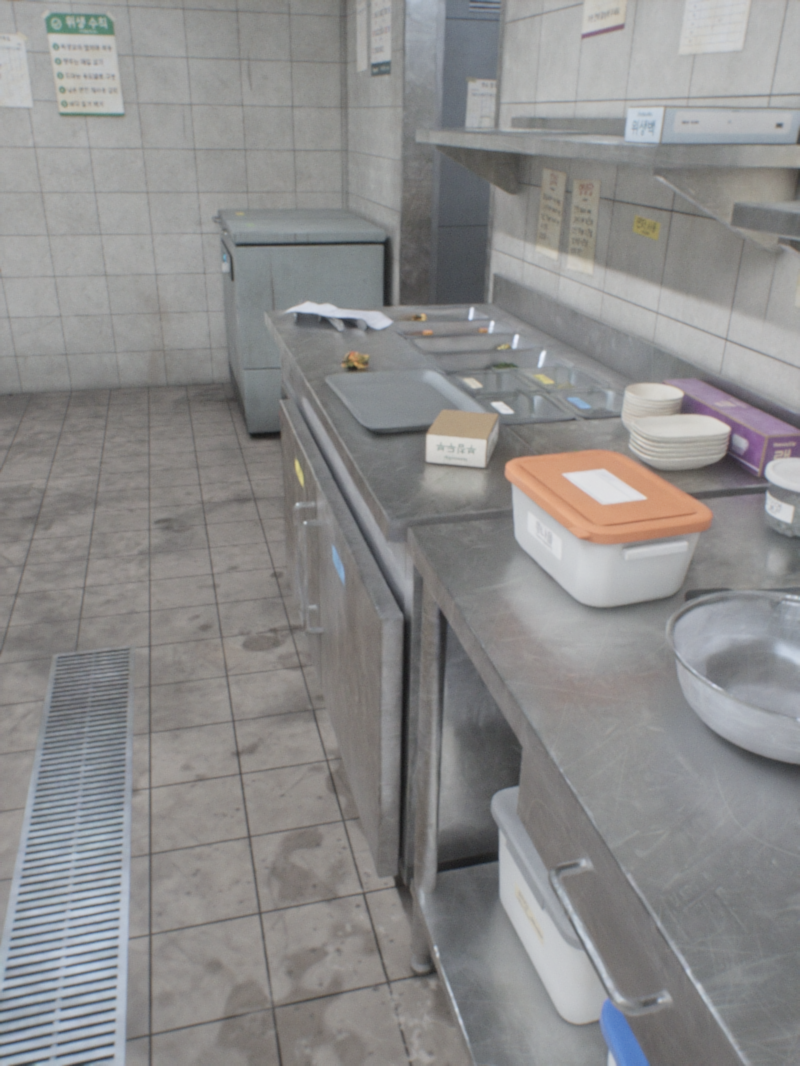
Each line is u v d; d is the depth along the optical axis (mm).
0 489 3497
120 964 1556
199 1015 1471
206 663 2410
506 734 1465
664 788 745
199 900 1684
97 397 4647
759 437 1390
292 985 1523
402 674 1402
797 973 586
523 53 2361
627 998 680
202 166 4443
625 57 1866
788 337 1456
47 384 4699
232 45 4254
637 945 718
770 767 772
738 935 612
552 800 867
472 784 1493
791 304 1442
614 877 678
